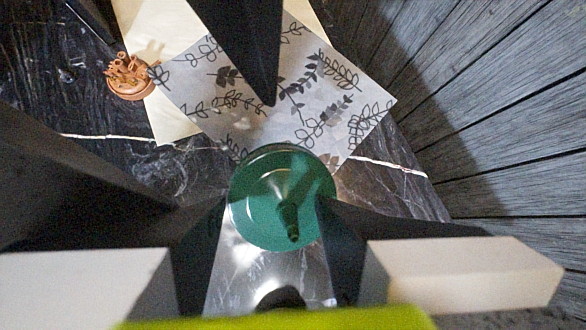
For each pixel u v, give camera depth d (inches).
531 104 21.16
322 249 10.67
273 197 4.30
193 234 2.53
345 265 2.69
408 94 34.87
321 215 3.95
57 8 12.74
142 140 11.31
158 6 13.18
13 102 11.33
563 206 21.96
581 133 18.81
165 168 11.07
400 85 35.69
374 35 36.70
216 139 11.50
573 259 22.92
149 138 11.36
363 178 11.61
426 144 35.46
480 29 22.62
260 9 2.64
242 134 11.68
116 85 11.18
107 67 12.11
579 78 17.71
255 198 4.41
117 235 2.23
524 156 23.40
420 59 30.43
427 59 29.45
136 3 13.13
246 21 2.65
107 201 2.27
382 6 32.89
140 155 11.13
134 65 11.08
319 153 11.72
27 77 11.68
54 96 11.54
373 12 34.96
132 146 11.21
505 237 2.23
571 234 22.24
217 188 11.01
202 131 11.60
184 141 11.44
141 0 13.20
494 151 26.06
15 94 11.43
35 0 12.77
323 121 12.16
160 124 11.53
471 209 32.30
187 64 12.34
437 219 11.37
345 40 13.53
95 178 2.05
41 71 11.81
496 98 23.71
